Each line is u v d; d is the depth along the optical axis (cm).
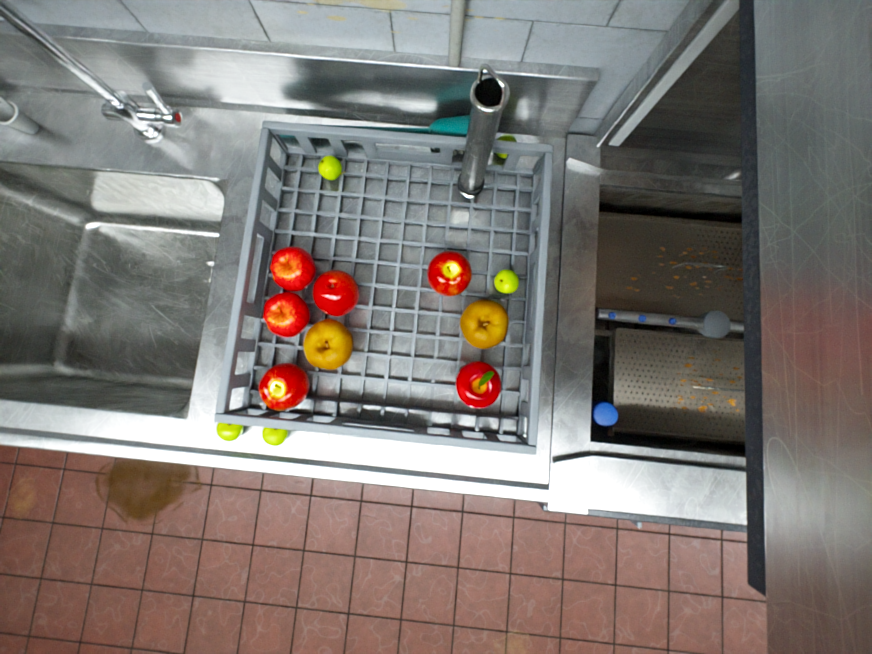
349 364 70.9
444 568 149.2
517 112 71.4
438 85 66.3
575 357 70.6
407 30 58.5
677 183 74.9
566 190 75.0
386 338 71.5
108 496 154.0
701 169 78.4
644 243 87.6
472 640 145.7
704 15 46.8
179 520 152.5
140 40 63.5
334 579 149.1
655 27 53.9
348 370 70.8
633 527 150.4
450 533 150.8
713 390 83.1
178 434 69.5
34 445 68.7
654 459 68.1
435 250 73.6
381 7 55.0
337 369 70.8
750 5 31.4
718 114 63.6
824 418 22.3
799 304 24.4
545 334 71.3
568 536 150.2
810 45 25.4
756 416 27.2
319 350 63.4
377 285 71.5
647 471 70.7
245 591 148.8
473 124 52.3
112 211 100.4
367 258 73.5
